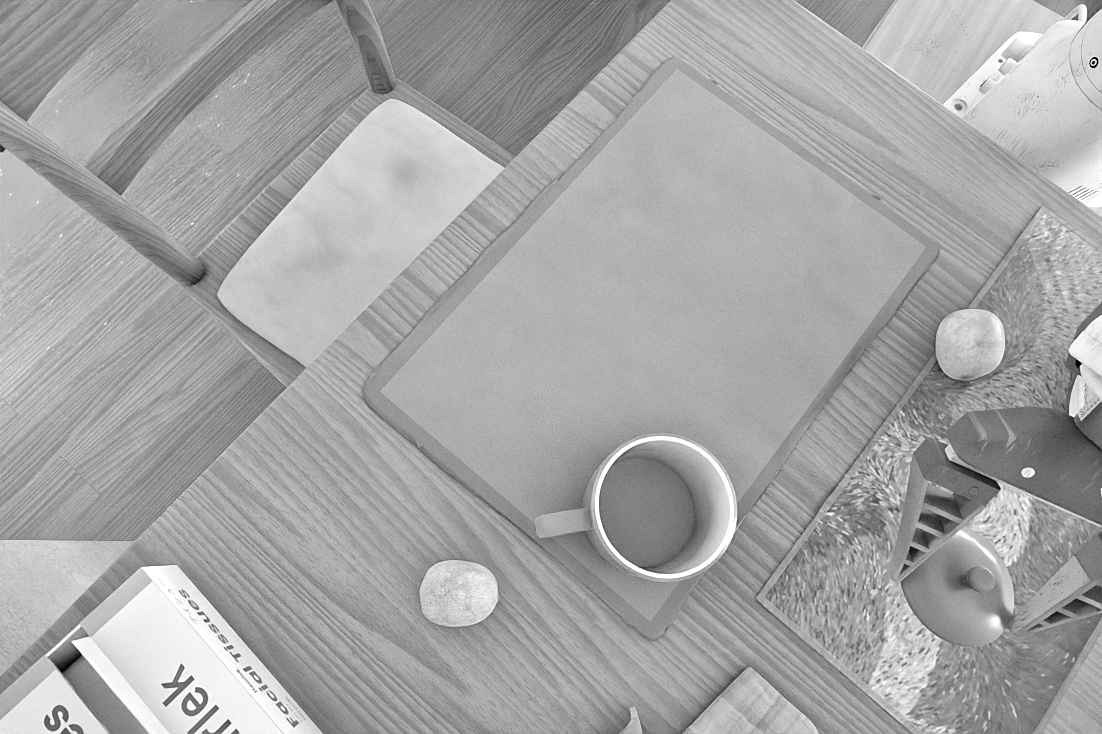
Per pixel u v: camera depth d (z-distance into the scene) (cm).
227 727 39.8
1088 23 57.7
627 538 45.6
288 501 47.5
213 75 71.0
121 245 126.6
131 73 135.5
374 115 84.1
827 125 56.5
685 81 56.9
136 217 68.7
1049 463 34.8
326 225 78.3
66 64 59.7
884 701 45.6
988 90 69.8
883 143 56.3
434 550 47.0
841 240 53.8
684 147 55.3
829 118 56.7
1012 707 45.8
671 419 49.8
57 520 114.2
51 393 119.4
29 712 39.6
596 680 45.4
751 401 50.3
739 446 49.5
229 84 135.7
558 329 51.1
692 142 55.5
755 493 48.7
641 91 56.5
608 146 55.1
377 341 50.5
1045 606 40.2
